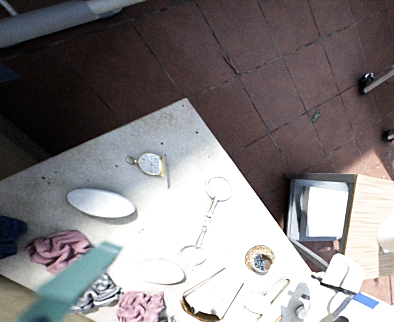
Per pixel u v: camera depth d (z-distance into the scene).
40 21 0.237
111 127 0.922
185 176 0.490
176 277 0.517
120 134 0.415
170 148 0.461
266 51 1.138
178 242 0.522
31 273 0.407
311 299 0.814
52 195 0.392
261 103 1.199
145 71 0.926
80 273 0.090
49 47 0.781
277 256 0.680
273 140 1.292
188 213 0.515
